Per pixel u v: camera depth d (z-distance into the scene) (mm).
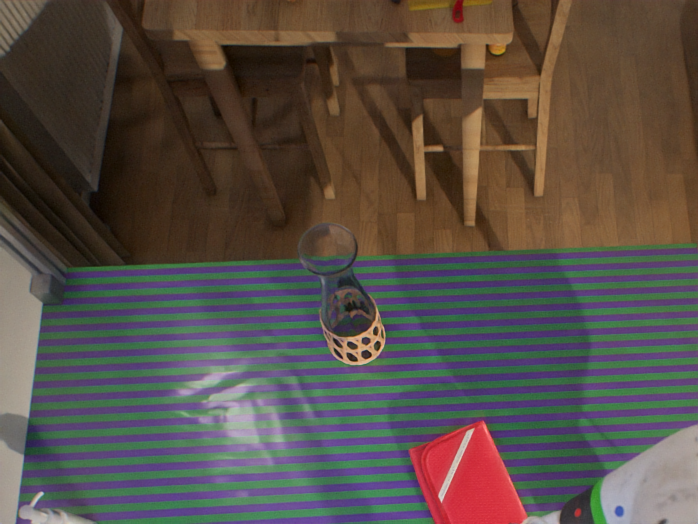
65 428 1019
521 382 1061
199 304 1082
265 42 1465
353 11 1364
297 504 997
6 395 973
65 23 1799
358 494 1004
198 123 2177
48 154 1793
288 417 1034
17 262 1016
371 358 1053
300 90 1710
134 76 2221
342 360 1062
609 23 2342
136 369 1048
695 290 1115
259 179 1869
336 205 2107
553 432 1039
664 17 2357
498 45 1671
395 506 1000
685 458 482
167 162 2133
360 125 2193
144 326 1069
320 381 1052
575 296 1106
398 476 1013
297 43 1469
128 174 2116
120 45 2254
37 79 1675
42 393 1033
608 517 549
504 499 975
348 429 1031
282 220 2052
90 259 1754
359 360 1044
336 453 1020
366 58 2269
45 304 1074
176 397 1037
